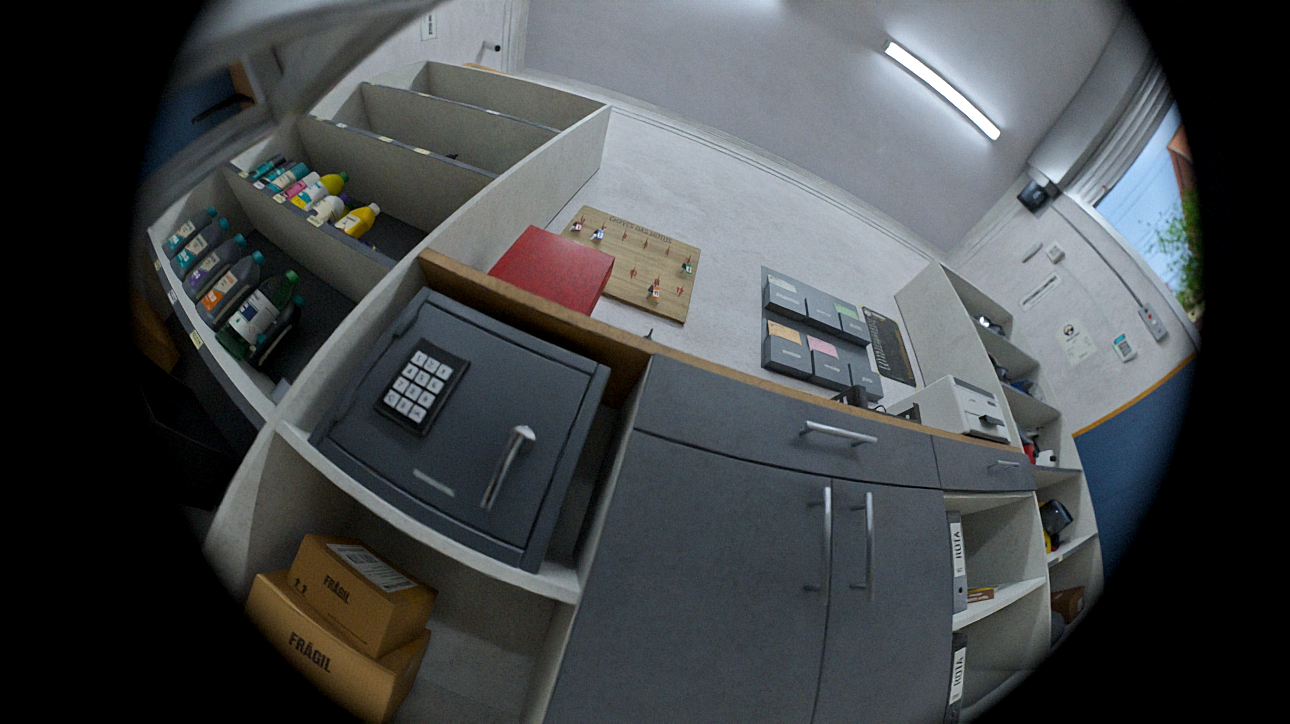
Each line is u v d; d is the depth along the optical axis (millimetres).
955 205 2015
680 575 285
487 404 384
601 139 1322
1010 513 534
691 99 2071
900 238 2292
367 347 405
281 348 490
